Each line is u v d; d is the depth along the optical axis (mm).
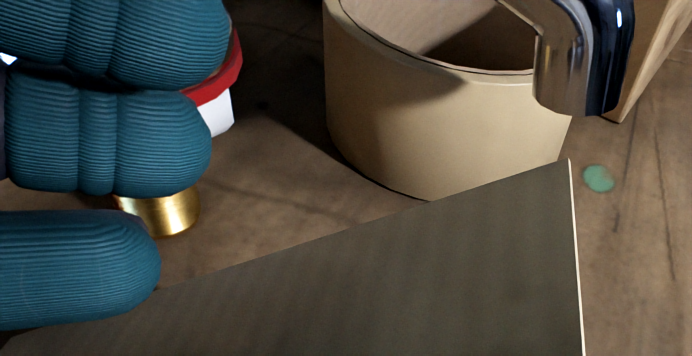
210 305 103
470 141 172
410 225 95
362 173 193
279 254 106
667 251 201
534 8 105
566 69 114
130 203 147
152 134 61
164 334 102
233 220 168
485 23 227
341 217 178
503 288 75
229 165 182
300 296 93
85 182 61
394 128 171
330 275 94
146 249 70
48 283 63
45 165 57
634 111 261
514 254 79
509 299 73
